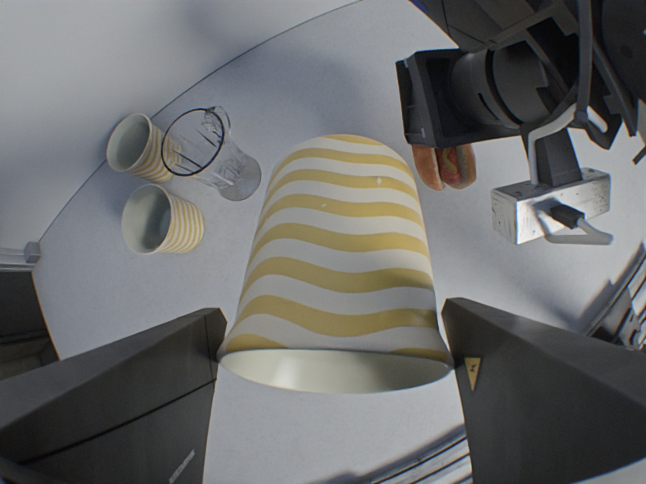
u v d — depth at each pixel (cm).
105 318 42.6
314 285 8.6
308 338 7.2
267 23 39.6
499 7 7.3
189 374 7.6
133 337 6.4
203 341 8.9
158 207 38.8
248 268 11.0
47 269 44.9
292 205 10.9
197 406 7.6
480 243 38.8
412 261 9.9
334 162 11.7
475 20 8.7
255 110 42.7
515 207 12.3
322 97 42.0
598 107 8.5
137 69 32.7
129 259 42.8
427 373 11.4
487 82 13.0
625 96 6.1
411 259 9.9
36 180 33.4
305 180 11.5
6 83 15.4
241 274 41.1
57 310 44.0
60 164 35.9
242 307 9.8
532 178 13.4
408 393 38.1
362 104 41.4
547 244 37.8
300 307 8.2
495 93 13.2
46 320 44.2
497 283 38.2
